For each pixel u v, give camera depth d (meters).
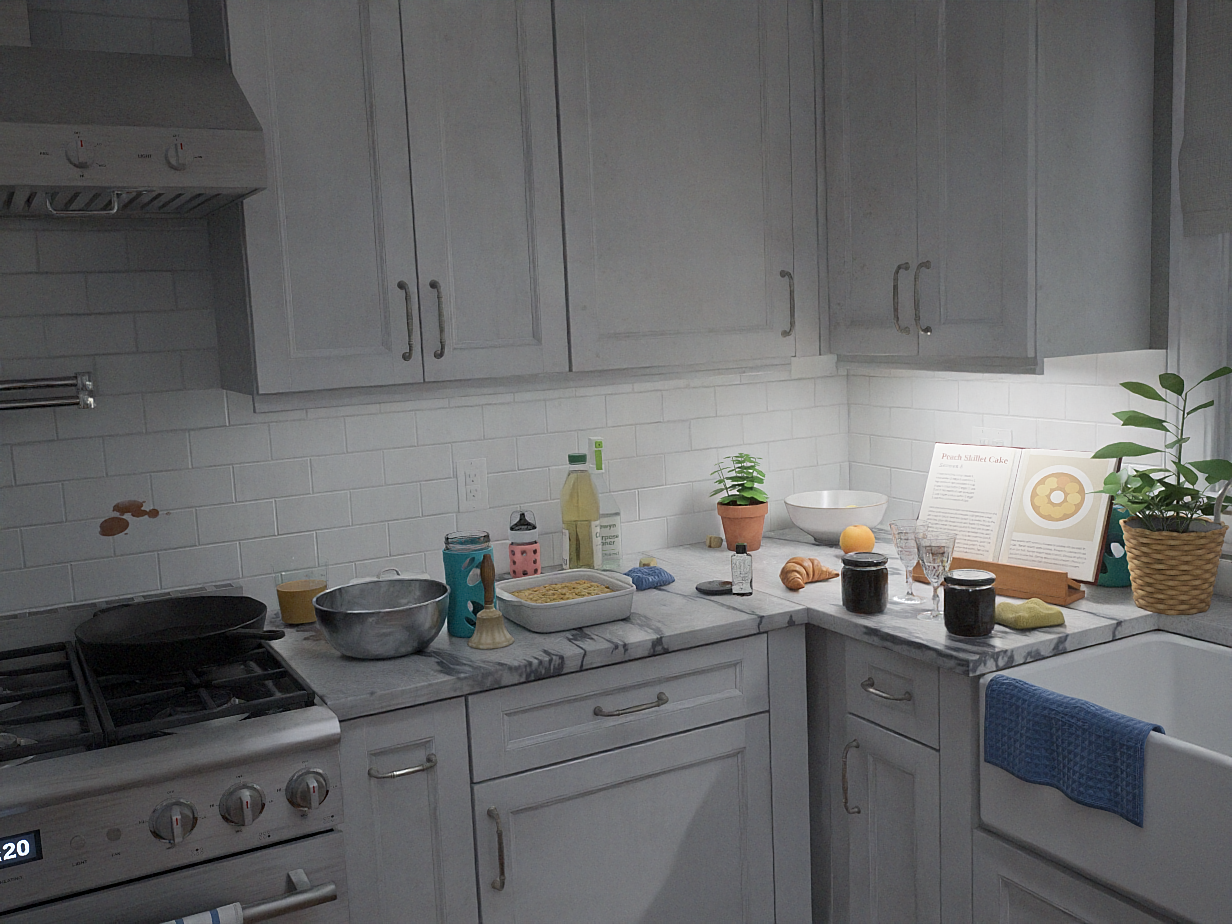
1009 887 1.876
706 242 2.410
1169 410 2.198
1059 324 2.120
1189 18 2.041
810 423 2.976
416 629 1.956
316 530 2.383
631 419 2.719
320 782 1.693
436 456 2.494
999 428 2.588
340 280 2.050
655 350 2.365
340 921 1.751
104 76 1.769
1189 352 2.157
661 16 2.310
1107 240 2.161
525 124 2.188
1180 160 2.061
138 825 1.597
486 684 1.896
